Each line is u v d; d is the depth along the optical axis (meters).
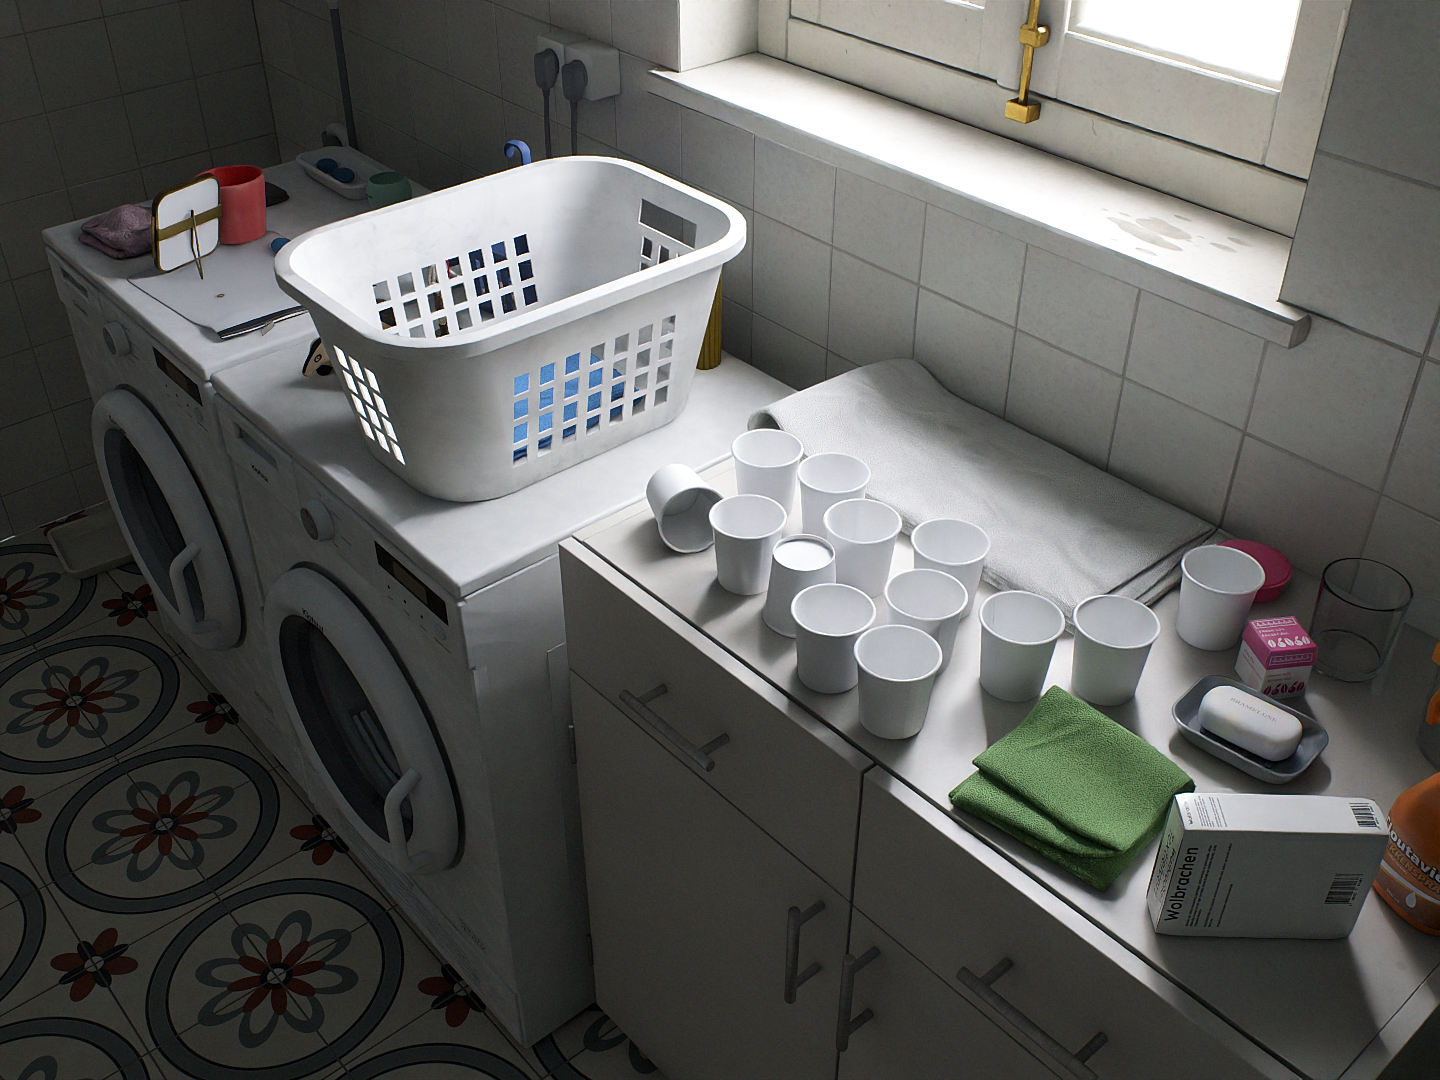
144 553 2.416
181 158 2.891
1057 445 1.657
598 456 1.694
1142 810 1.163
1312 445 1.397
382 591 1.665
